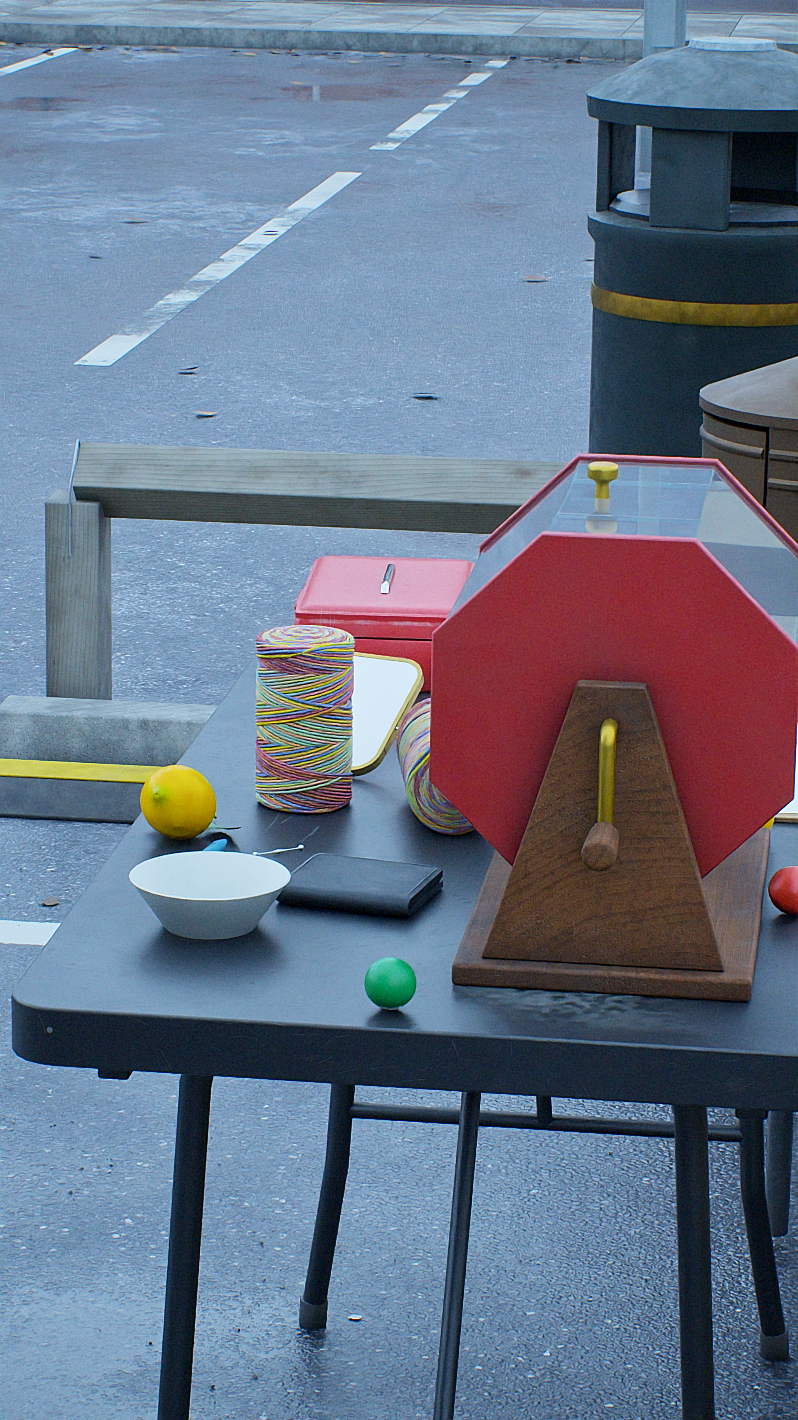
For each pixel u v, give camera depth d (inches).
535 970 105.49
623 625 104.22
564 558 103.96
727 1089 101.43
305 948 109.06
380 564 145.58
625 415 271.60
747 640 103.85
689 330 267.04
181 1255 110.36
